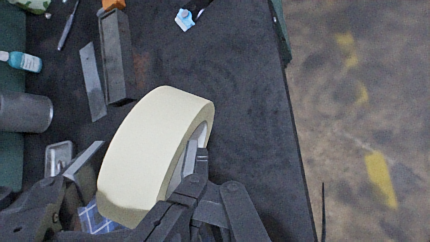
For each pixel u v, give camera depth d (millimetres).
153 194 124
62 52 573
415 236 915
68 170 114
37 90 601
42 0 607
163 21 439
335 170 1056
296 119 1156
